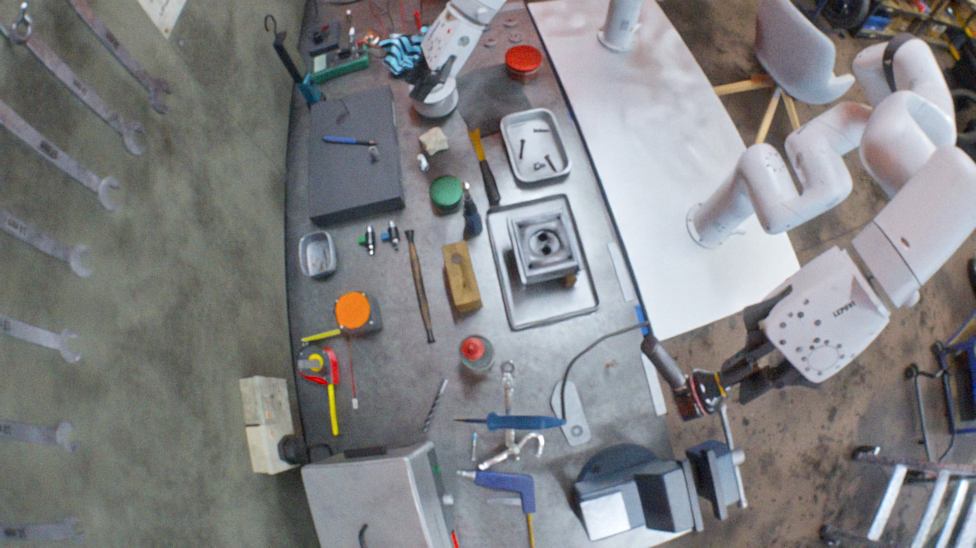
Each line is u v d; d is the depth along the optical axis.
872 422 1.360
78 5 0.199
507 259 0.776
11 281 0.141
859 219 1.796
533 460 0.636
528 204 0.817
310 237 0.768
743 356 0.335
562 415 0.518
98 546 0.127
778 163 0.646
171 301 0.380
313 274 0.729
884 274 0.227
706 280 0.884
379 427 0.653
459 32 0.593
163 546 0.207
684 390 0.355
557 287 0.755
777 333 0.299
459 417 0.665
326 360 0.665
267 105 0.761
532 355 0.710
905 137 0.247
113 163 0.304
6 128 0.131
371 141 0.813
